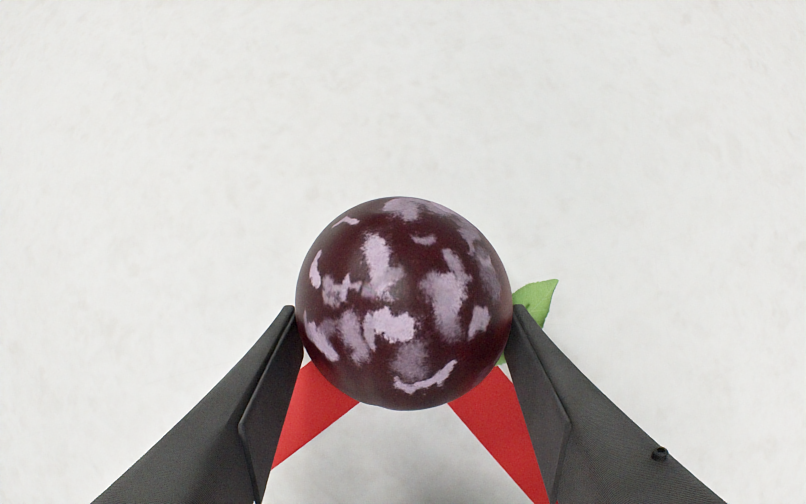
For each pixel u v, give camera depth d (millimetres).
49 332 152
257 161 165
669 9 184
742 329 158
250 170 164
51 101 170
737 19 186
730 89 177
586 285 159
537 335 118
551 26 179
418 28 177
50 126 167
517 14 180
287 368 119
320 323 112
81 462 143
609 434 79
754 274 162
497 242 161
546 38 178
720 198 167
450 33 177
